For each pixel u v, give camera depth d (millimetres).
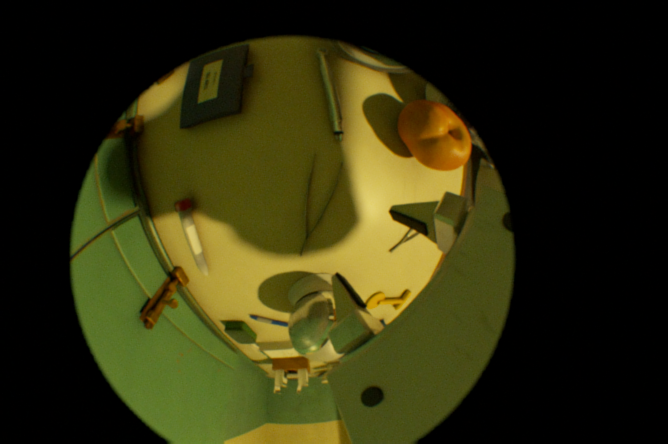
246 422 292
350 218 153
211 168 116
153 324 121
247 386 430
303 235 165
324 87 68
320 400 586
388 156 107
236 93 62
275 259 184
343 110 83
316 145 109
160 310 141
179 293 201
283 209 147
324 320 137
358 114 84
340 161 117
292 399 609
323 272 198
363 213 149
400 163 109
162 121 65
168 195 125
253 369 545
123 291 87
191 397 132
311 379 725
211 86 50
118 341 57
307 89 71
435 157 58
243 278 203
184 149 97
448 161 50
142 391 51
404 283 221
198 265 169
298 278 203
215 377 230
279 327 286
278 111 87
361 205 143
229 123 90
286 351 315
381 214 148
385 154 107
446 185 110
